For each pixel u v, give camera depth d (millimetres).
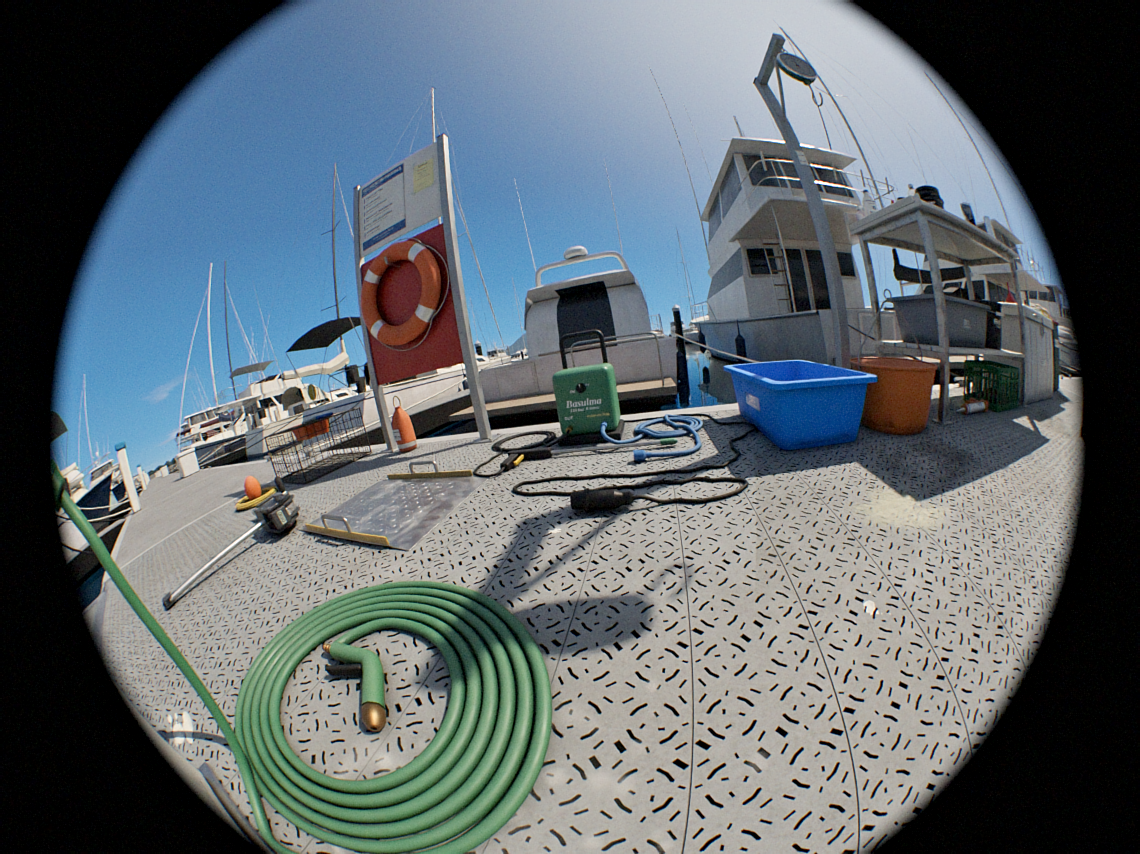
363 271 1583
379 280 1536
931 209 397
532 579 537
